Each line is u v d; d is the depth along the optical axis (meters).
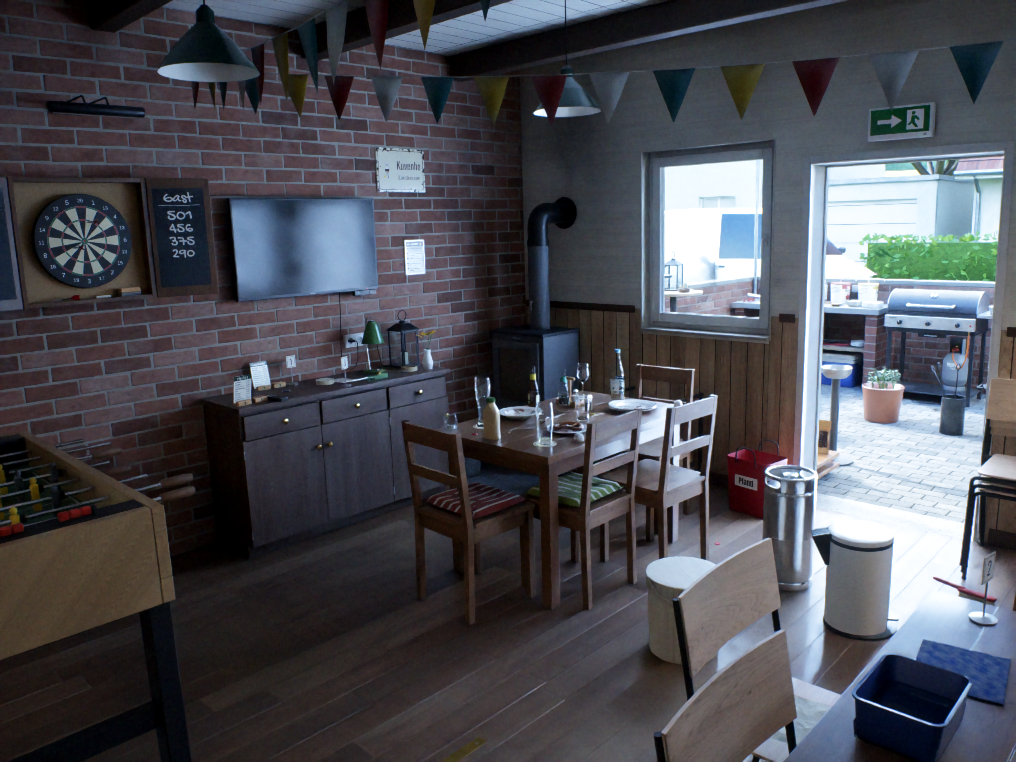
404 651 3.265
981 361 7.374
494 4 3.583
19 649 2.099
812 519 3.639
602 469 3.521
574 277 5.798
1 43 3.455
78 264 3.748
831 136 4.365
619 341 5.607
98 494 2.659
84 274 3.773
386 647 3.301
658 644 3.145
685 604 1.902
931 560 3.958
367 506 4.713
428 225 5.379
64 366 3.807
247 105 4.344
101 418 3.959
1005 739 1.437
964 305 7.030
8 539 2.103
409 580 3.940
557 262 5.888
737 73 3.152
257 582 3.958
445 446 3.352
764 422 4.925
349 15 4.174
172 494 2.566
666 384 5.388
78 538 2.185
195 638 3.408
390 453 4.798
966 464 5.489
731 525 4.527
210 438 4.341
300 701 2.925
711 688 1.527
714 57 4.770
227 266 4.366
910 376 8.123
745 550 2.150
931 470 5.388
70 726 2.786
